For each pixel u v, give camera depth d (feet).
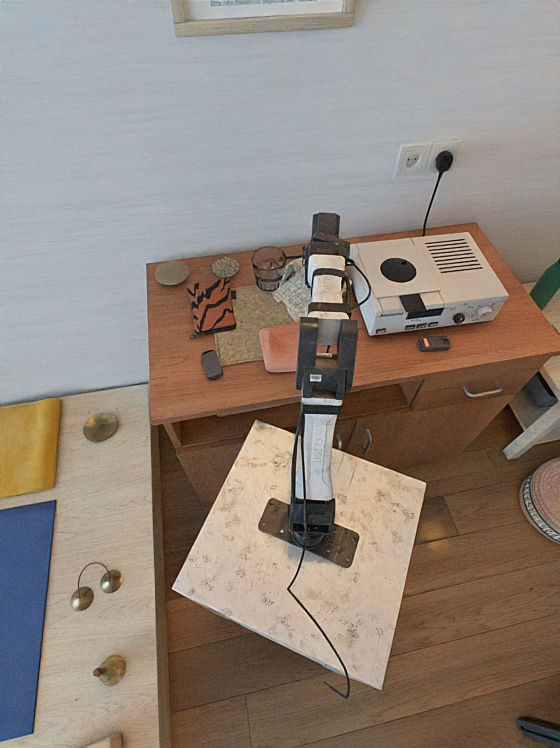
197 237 3.845
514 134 3.638
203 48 2.684
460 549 4.974
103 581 4.131
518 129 3.606
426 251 3.544
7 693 3.631
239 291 3.685
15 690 3.643
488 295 3.262
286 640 2.450
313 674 4.276
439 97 3.244
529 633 4.501
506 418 5.973
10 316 4.164
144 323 4.625
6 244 3.521
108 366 5.112
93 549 4.312
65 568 4.208
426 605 4.641
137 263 3.947
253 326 3.462
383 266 3.405
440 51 2.979
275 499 2.882
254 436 3.183
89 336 4.619
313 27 2.656
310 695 4.180
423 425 4.229
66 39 2.512
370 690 4.209
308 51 2.815
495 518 5.184
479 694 4.201
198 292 3.610
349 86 3.047
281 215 3.833
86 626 3.931
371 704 4.146
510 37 2.998
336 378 2.148
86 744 3.461
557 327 4.793
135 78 2.743
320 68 2.913
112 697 3.637
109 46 2.580
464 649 4.413
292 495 2.358
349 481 2.994
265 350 3.208
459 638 4.471
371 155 3.527
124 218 3.542
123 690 3.665
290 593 2.558
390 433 4.226
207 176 3.387
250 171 3.426
